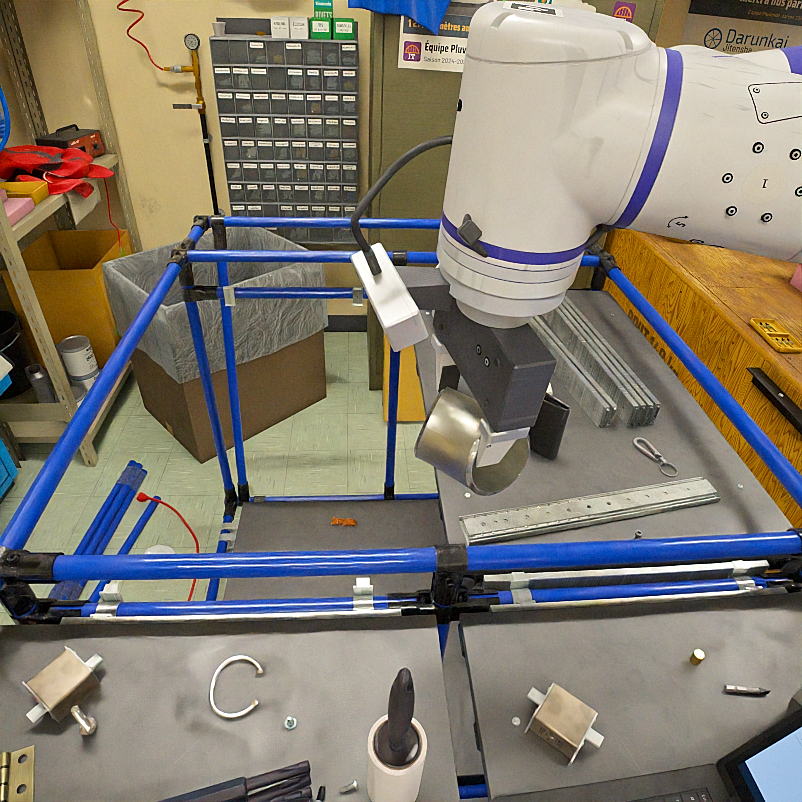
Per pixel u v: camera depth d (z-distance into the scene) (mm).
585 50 260
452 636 1415
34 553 596
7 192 1768
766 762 465
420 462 2147
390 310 351
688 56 284
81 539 1780
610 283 2208
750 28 2157
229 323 1556
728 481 851
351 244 2619
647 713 566
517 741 541
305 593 1496
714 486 841
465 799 1120
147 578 599
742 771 483
